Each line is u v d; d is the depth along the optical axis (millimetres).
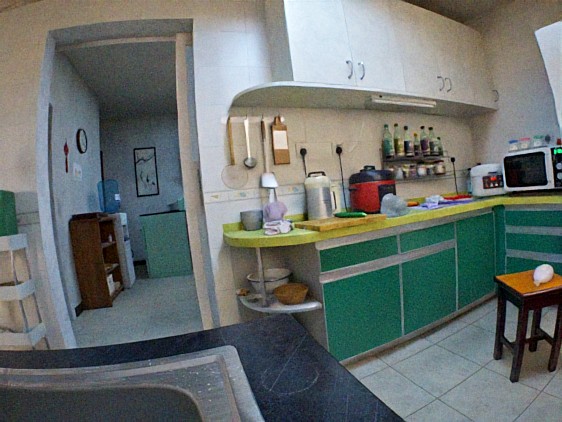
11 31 1075
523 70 1780
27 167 1182
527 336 1200
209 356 272
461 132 2344
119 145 4521
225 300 1574
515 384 888
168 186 4834
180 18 1492
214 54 1572
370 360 1359
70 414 195
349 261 1284
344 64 1502
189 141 1684
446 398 952
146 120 4696
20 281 1115
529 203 1488
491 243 1706
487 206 1656
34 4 1121
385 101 1669
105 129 4426
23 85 1151
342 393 199
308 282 1368
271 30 1617
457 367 1140
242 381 224
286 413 183
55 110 2138
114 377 231
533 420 652
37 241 1200
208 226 1551
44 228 1251
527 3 1546
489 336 1324
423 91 1723
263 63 1684
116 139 4501
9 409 163
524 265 1558
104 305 2454
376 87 1578
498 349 1095
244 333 327
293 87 1415
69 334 1308
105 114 4204
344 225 1223
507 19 1773
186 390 220
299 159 1758
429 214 1447
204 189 1547
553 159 1305
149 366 249
